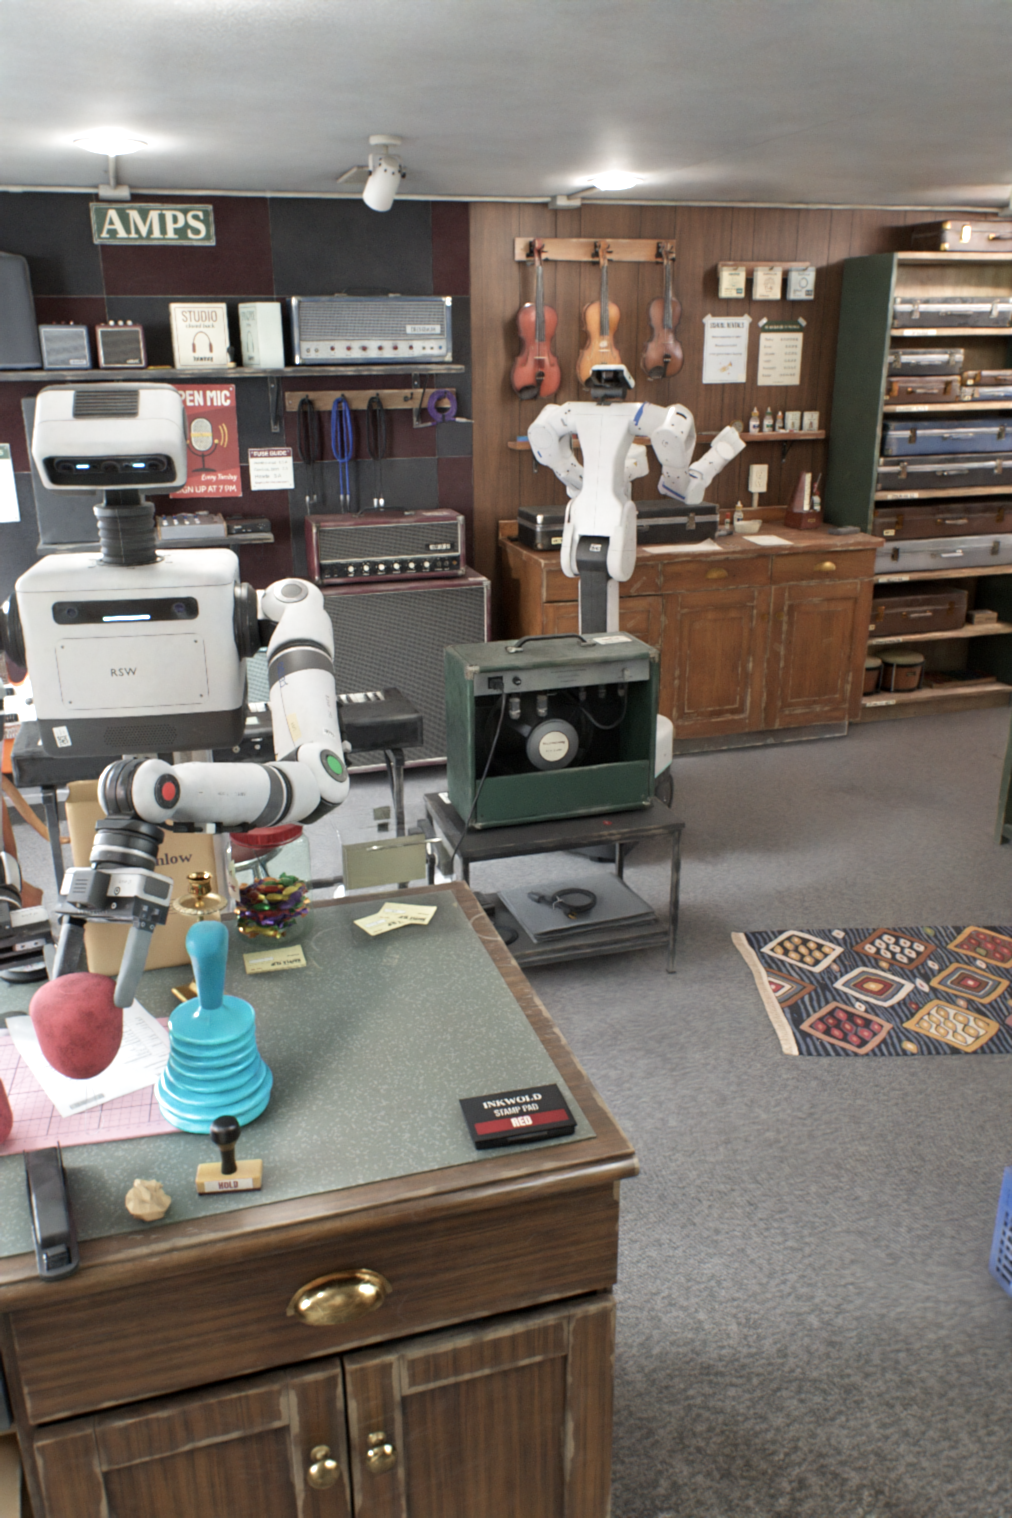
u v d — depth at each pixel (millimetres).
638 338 4875
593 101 2677
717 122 2959
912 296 5150
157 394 1584
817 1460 1867
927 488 5151
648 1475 1846
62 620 1616
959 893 3747
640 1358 2057
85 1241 1060
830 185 4247
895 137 3215
